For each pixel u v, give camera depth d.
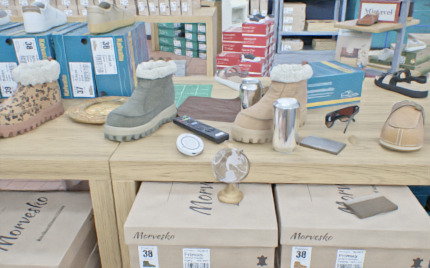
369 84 1.544
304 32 5.725
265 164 0.954
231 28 4.108
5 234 1.017
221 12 5.320
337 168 0.951
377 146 1.029
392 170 0.947
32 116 1.143
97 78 1.359
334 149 0.991
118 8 1.427
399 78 1.422
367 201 0.902
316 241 0.843
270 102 1.060
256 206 0.903
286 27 5.718
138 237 0.849
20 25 1.522
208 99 1.375
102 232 1.054
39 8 1.328
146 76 1.091
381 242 0.835
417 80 1.370
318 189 0.970
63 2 3.561
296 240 0.845
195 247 0.858
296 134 0.977
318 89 1.267
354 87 1.312
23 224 1.056
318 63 1.405
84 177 0.989
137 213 0.881
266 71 3.877
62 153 1.001
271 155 0.984
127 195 1.006
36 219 1.076
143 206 0.906
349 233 0.832
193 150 0.976
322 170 0.954
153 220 0.857
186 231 0.838
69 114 1.194
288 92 1.069
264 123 1.034
